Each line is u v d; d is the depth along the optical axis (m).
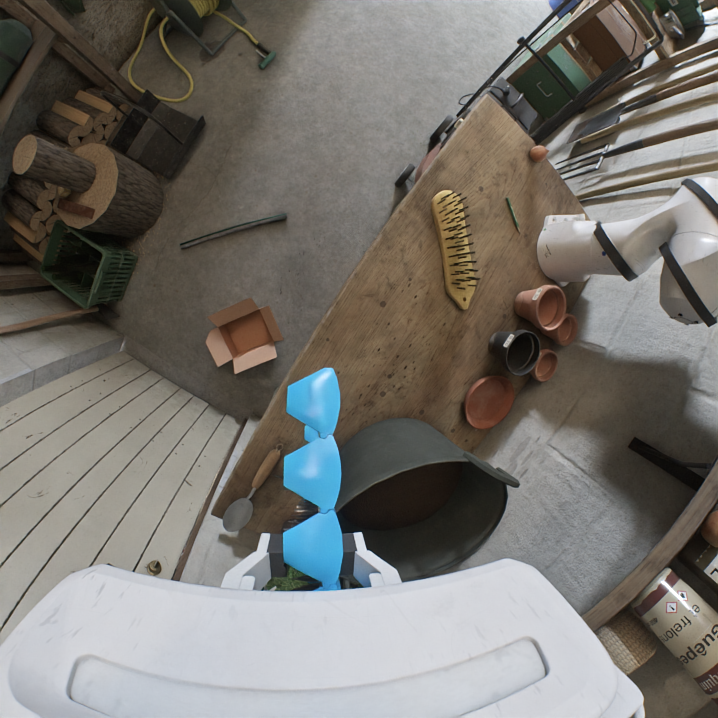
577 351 0.529
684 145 0.344
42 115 0.473
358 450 0.496
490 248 0.503
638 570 0.141
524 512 0.447
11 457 0.387
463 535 0.509
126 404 0.922
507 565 0.086
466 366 0.574
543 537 0.382
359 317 0.501
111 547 0.456
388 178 1.172
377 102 1.036
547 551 0.358
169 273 1.121
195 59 0.787
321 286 1.281
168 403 1.116
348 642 0.055
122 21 0.468
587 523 0.328
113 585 0.053
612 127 0.570
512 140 0.437
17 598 0.178
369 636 0.058
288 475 0.114
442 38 0.932
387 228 0.461
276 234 1.170
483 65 1.011
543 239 0.501
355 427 0.571
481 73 1.029
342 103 1.015
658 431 0.296
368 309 0.500
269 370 1.360
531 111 0.935
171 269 1.118
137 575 0.062
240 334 1.275
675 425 0.272
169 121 0.864
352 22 0.848
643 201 0.466
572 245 0.432
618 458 0.341
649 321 0.383
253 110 0.955
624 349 0.419
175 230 1.067
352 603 0.071
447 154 0.432
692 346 0.285
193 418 1.157
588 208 0.665
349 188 1.160
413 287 0.502
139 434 0.850
